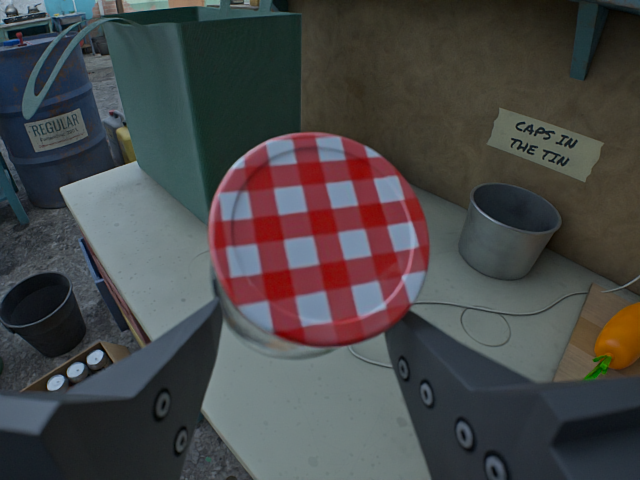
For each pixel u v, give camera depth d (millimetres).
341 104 582
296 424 252
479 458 66
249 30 338
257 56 362
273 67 383
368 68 512
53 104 1548
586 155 353
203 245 414
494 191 417
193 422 95
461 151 464
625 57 287
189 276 372
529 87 367
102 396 63
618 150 327
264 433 246
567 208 392
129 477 63
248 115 389
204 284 363
